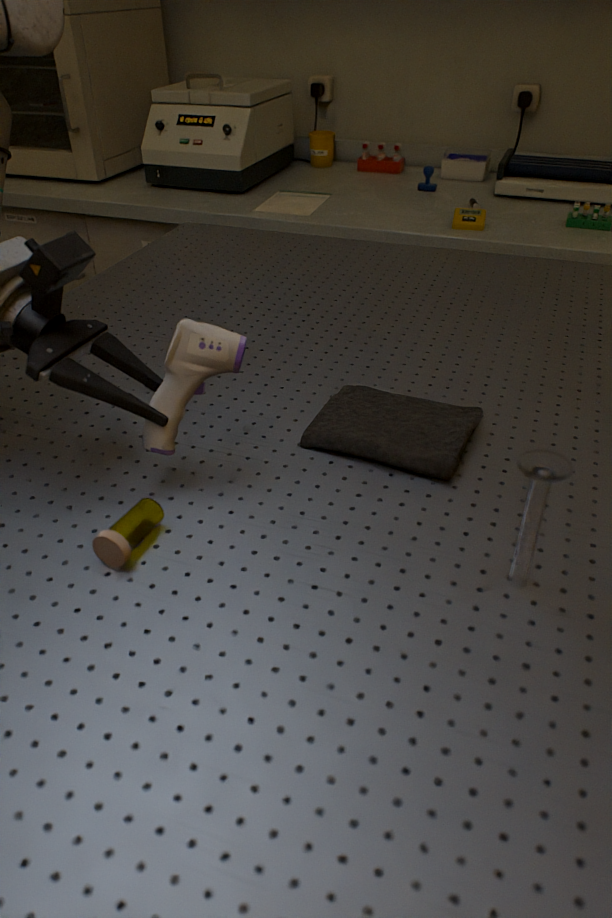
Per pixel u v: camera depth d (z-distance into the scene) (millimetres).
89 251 724
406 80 1975
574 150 1921
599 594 645
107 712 548
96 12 1769
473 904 431
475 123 1973
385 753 517
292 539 712
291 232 1652
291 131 2030
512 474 800
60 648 601
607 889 437
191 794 492
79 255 709
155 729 535
